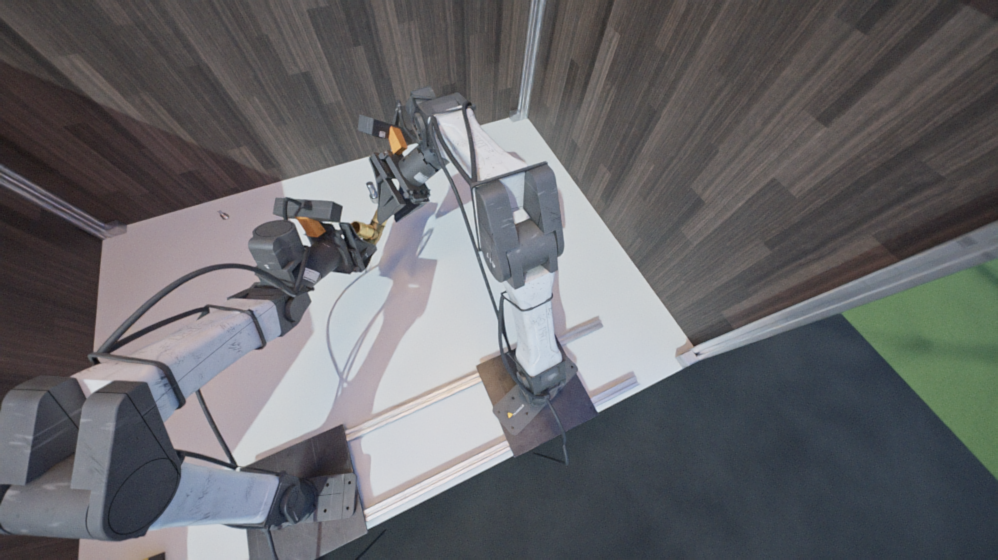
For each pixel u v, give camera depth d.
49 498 0.227
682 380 1.517
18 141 0.613
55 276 0.677
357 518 0.558
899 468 1.374
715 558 1.224
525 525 1.256
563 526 1.257
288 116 0.781
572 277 0.807
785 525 1.275
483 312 0.760
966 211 0.315
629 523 1.267
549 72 0.865
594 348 0.729
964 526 1.285
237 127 0.754
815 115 0.396
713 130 0.519
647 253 0.768
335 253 0.559
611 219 0.848
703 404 1.471
